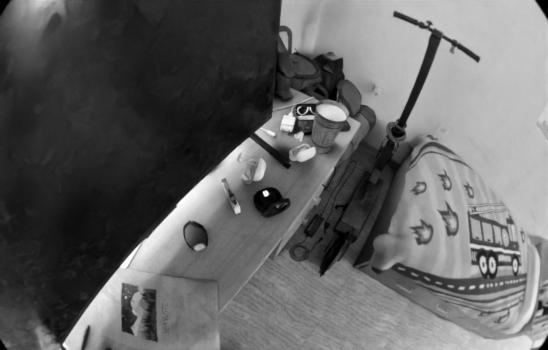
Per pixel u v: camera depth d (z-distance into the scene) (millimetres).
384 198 1351
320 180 520
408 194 890
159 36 167
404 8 644
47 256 138
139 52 160
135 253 382
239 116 412
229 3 206
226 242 422
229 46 267
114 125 187
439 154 928
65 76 99
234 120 406
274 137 588
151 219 341
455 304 623
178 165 336
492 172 827
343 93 1064
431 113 990
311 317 927
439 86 835
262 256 412
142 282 348
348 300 979
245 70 336
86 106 140
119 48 136
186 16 175
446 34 584
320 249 1145
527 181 564
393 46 870
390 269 833
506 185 755
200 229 433
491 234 659
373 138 1454
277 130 603
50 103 97
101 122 168
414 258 661
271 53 363
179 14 165
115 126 189
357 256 1125
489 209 736
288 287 1019
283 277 1049
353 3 805
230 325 879
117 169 223
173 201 377
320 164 547
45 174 120
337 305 964
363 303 965
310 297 991
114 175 222
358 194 1209
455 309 663
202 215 451
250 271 393
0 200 57
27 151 88
